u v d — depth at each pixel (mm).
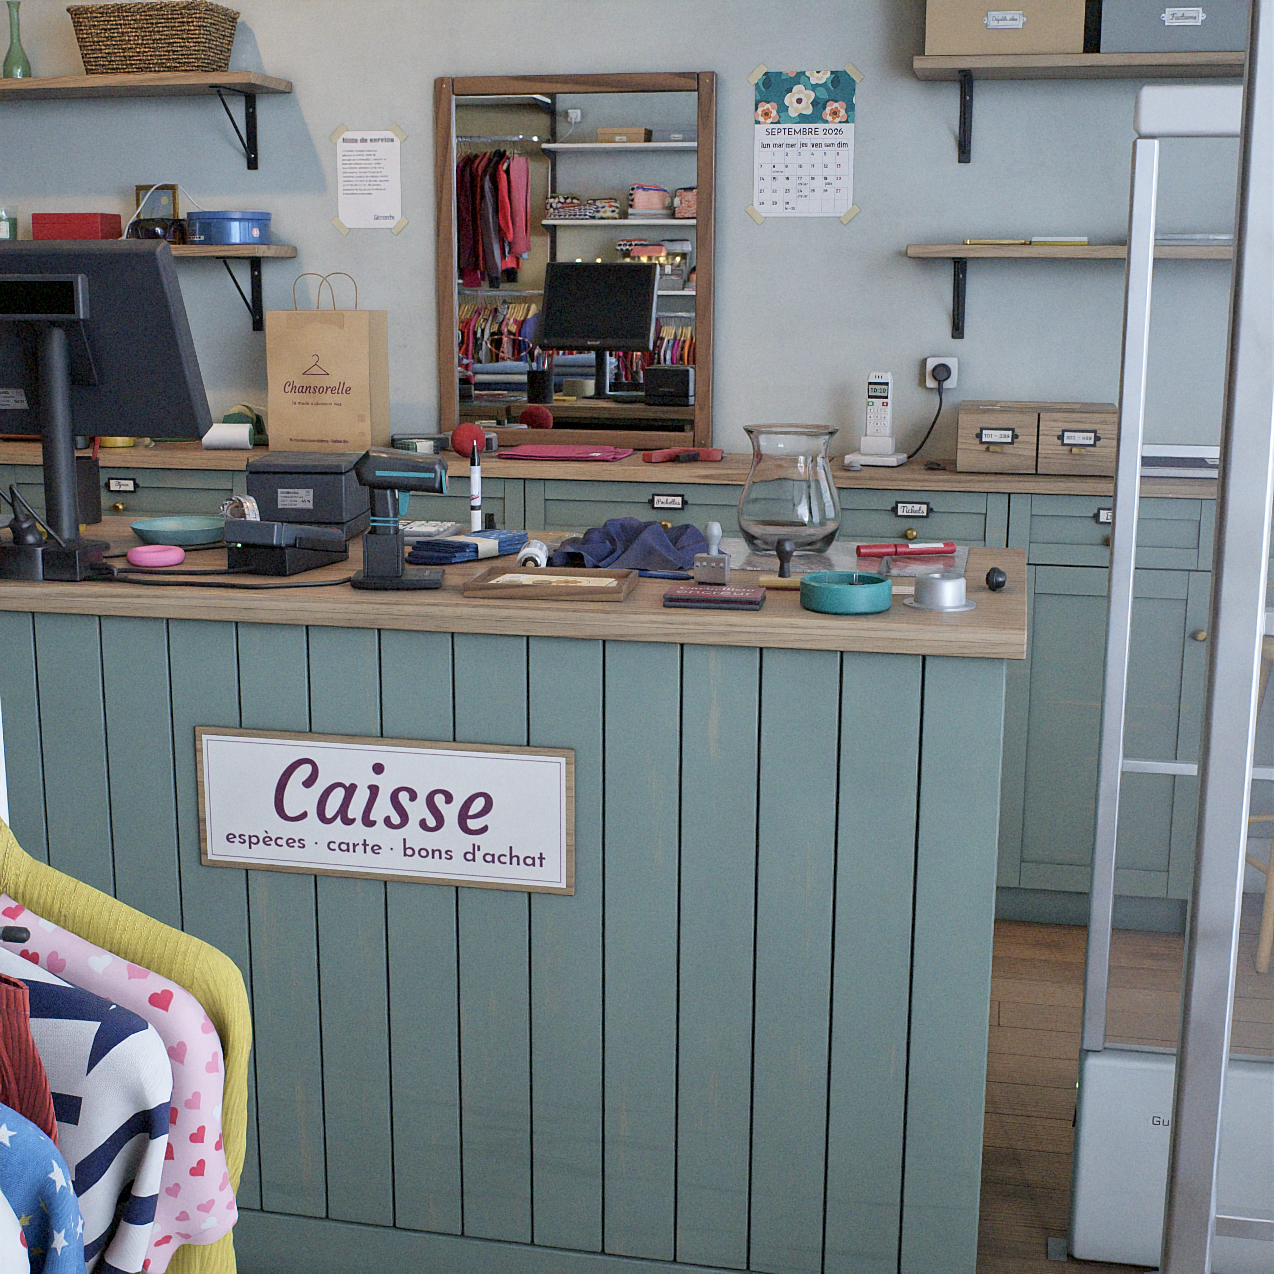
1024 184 3631
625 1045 2131
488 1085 2181
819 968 2059
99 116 4033
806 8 3656
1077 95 3576
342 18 3869
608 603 2053
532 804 2090
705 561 2168
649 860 2079
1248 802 1083
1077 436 3391
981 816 1983
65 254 2322
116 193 4060
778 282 3777
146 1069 752
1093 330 3658
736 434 3860
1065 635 3441
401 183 3912
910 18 3616
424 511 3675
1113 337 3652
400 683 2103
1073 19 3357
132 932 831
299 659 2125
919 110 3647
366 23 3859
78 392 2446
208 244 3821
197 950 830
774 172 3733
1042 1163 2628
